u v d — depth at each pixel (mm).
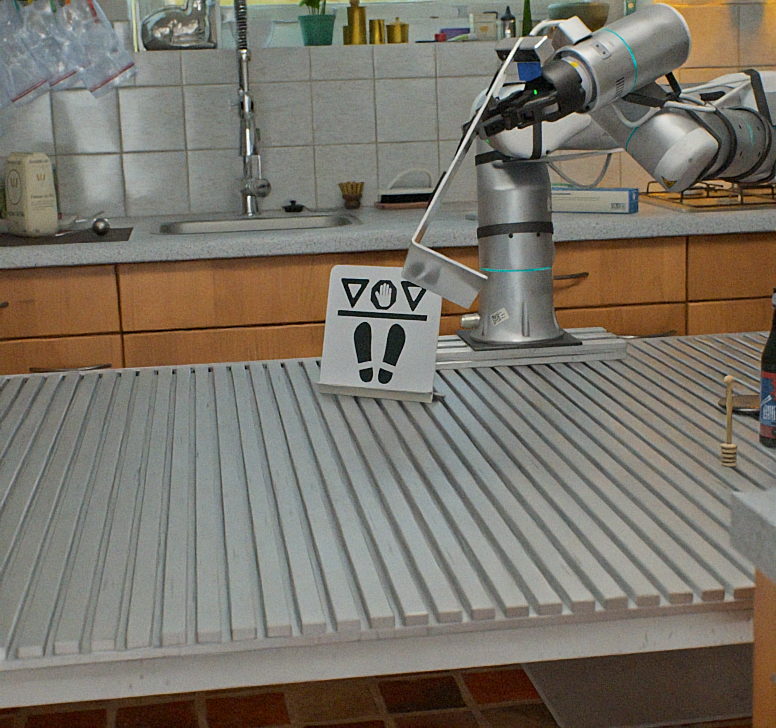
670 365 2370
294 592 1369
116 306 2942
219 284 2963
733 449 1745
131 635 1270
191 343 2978
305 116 3497
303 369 2498
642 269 3085
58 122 3418
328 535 1534
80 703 2893
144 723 2792
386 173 3550
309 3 3540
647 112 2051
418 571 1416
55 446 2011
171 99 3445
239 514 1620
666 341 2581
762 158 2253
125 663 1282
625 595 1328
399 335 2182
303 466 1815
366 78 3501
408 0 3695
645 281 3090
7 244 2927
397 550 1477
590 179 3625
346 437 1957
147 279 2941
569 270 3062
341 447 1904
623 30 1991
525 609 1314
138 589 1387
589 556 1439
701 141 2028
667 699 2804
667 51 2012
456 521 1567
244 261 2962
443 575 1398
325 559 1456
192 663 1290
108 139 3442
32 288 2912
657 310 3106
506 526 1544
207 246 2911
